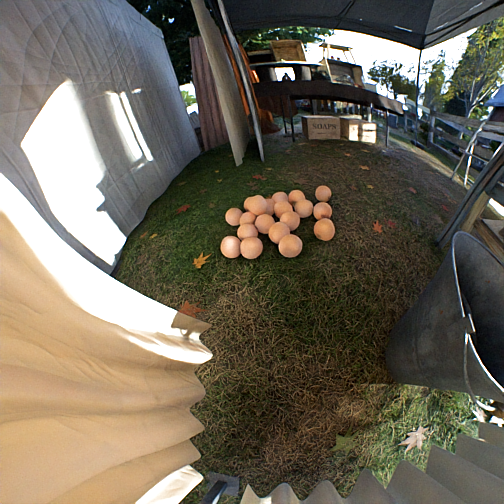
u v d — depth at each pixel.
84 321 0.098
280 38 0.563
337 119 1.207
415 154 1.088
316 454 0.149
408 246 0.439
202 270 0.578
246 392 0.300
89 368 0.092
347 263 0.461
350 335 0.324
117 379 0.124
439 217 0.459
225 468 0.147
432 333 0.114
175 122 1.239
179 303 0.503
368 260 0.454
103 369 0.113
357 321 0.350
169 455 0.106
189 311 0.480
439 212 0.479
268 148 1.394
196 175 1.262
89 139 0.417
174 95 1.109
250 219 0.607
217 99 1.419
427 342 0.121
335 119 1.213
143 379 0.169
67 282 0.096
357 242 0.504
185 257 0.634
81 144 0.376
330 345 0.337
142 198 0.956
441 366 0.068
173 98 1.111
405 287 0.360
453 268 0.091
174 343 0.244
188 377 0.276
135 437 0.080
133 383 0.144
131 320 0.179
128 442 0.062
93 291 0.131
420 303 0.185
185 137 1.461
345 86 0.759
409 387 0.175
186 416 0.220
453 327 0.065
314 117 1.250
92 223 0.567
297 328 0.376
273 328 0.400
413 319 0.191
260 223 0.580
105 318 0.133
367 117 1.463
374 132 1.184
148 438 0.095
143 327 0.197
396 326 0.280
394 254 0.438
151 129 0.926
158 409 0.150
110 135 0.565
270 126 1.922
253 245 0.511
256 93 0.996
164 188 1.173
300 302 0.427
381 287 0.384
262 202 0.580
